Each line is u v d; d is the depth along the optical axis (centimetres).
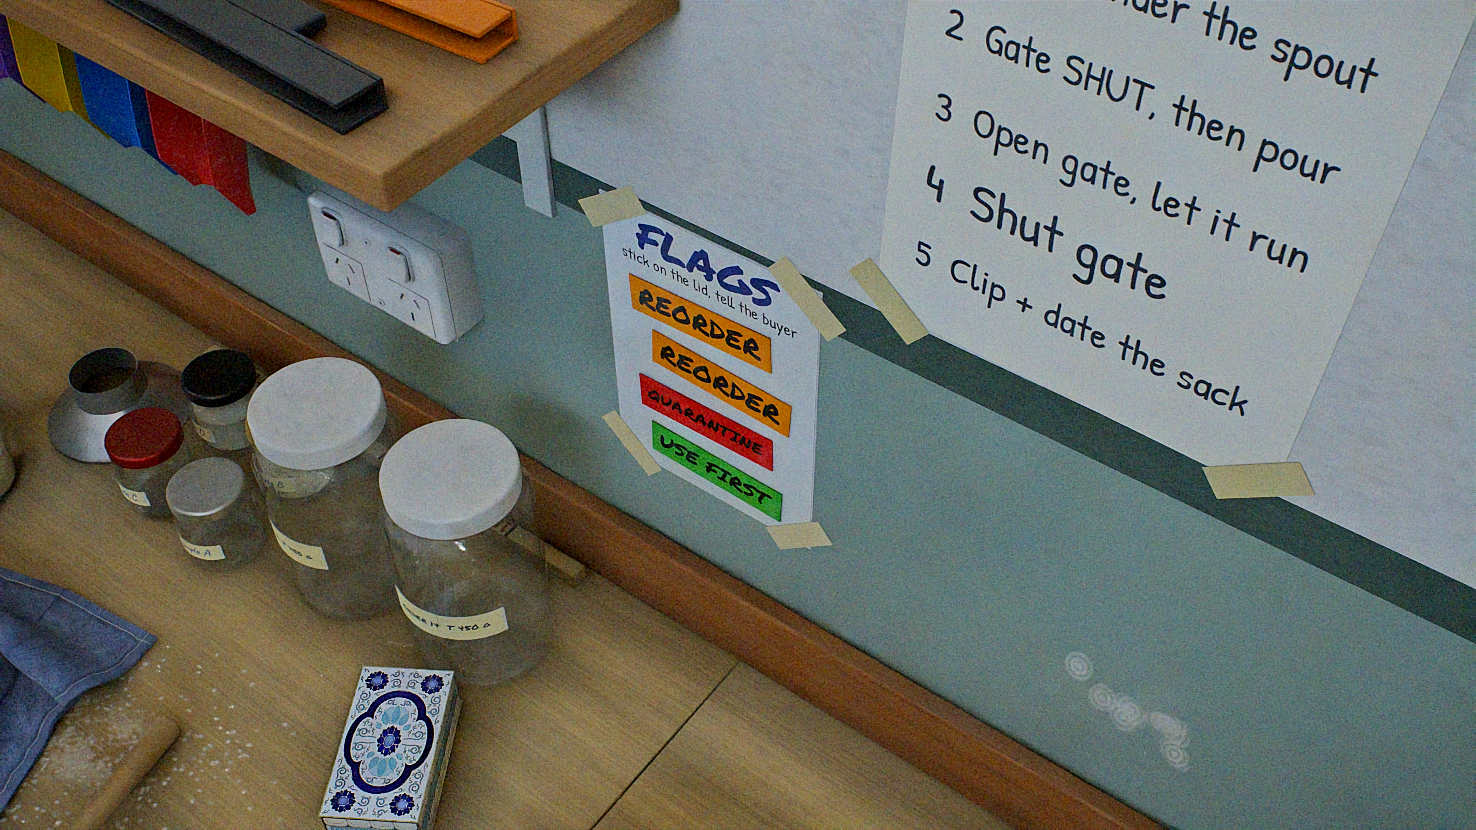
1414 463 60.0
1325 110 53.1
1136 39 56.0
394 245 92.6
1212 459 66.4
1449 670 65.4
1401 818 73.0
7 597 104.2
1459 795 69.6
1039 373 69.9
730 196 76.0
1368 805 74.0
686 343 85.8
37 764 96.0
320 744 97.0
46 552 108.4
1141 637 76.9
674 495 97.2
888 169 68.1
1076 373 68.4
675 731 97.6
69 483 113.1
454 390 107.3
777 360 81.5
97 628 103.0
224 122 62.7
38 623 102.4
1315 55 52.0
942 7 60.6
